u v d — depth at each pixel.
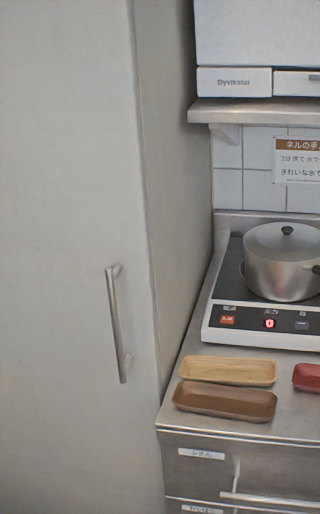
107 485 1.049
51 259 0.818
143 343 0.849
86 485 1.067
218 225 1.289
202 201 1.162
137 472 1.005
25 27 0.659
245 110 0.865
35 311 0.875
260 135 1.185
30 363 0.935
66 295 0.843
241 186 1.252
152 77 0.733
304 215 1.235
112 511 1.091
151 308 0.815
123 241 0.772
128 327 0.842
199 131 1.088
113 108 0.683
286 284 0.994
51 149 0.732
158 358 0.868
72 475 1.062
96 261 0.799
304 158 1.179
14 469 1.106
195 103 0.927
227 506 0.915
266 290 1.018
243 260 1.165
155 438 0.947
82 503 1.103
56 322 0.874
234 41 0.854
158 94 0.769
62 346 0.896
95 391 0.927
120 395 0.916
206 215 1.221
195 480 0.900
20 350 0.926
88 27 0.641
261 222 1.258
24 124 0.724
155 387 0.887
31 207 0.784
